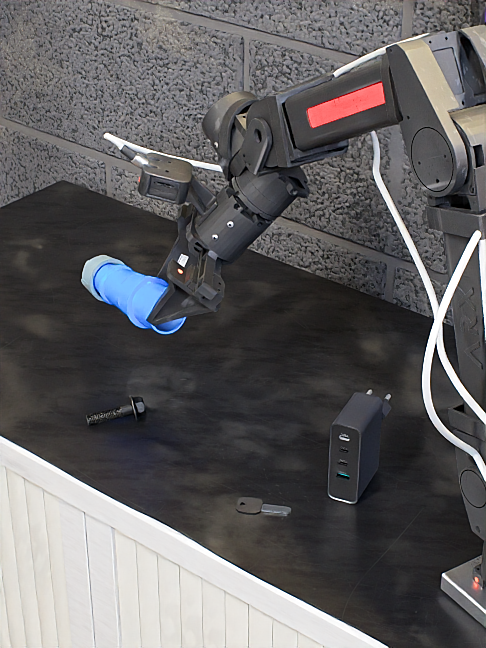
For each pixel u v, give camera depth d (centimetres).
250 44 156.3
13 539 141.7
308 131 113.9
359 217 156.2
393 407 136.3
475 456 104.3
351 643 109.4
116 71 172.9
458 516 121.1
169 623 128.5
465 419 104.3
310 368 142.7
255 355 145.0
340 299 155.6
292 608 112.6
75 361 143.9
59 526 134.4
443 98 96.6
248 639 121.6
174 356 144.8
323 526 119.9
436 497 123.5
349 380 140.7
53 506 133.5
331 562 115.7
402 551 117.0
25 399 137.6
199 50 162.1
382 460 128.5
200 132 167.6
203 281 123.4
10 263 163.3
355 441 119.1
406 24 141.8
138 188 125.8
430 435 132.1
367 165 152.3
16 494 137.2
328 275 163.2
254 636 120.4
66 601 139.5
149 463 128.1
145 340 147.7
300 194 124.3
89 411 135.7
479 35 100.2
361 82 105.4
